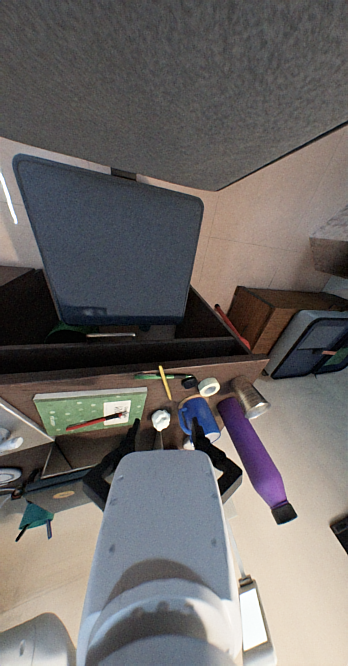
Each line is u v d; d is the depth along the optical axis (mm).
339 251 965
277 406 960
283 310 853
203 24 78
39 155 592
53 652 208
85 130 182
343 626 421
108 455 177
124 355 430
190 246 483
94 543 469
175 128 152
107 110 149
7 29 93
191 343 468
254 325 989
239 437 419
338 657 388
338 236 931
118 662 61
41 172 329
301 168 827
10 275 628
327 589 464
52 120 171
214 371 395
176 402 438
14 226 686
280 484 344
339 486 675
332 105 113
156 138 176
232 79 101
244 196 836
